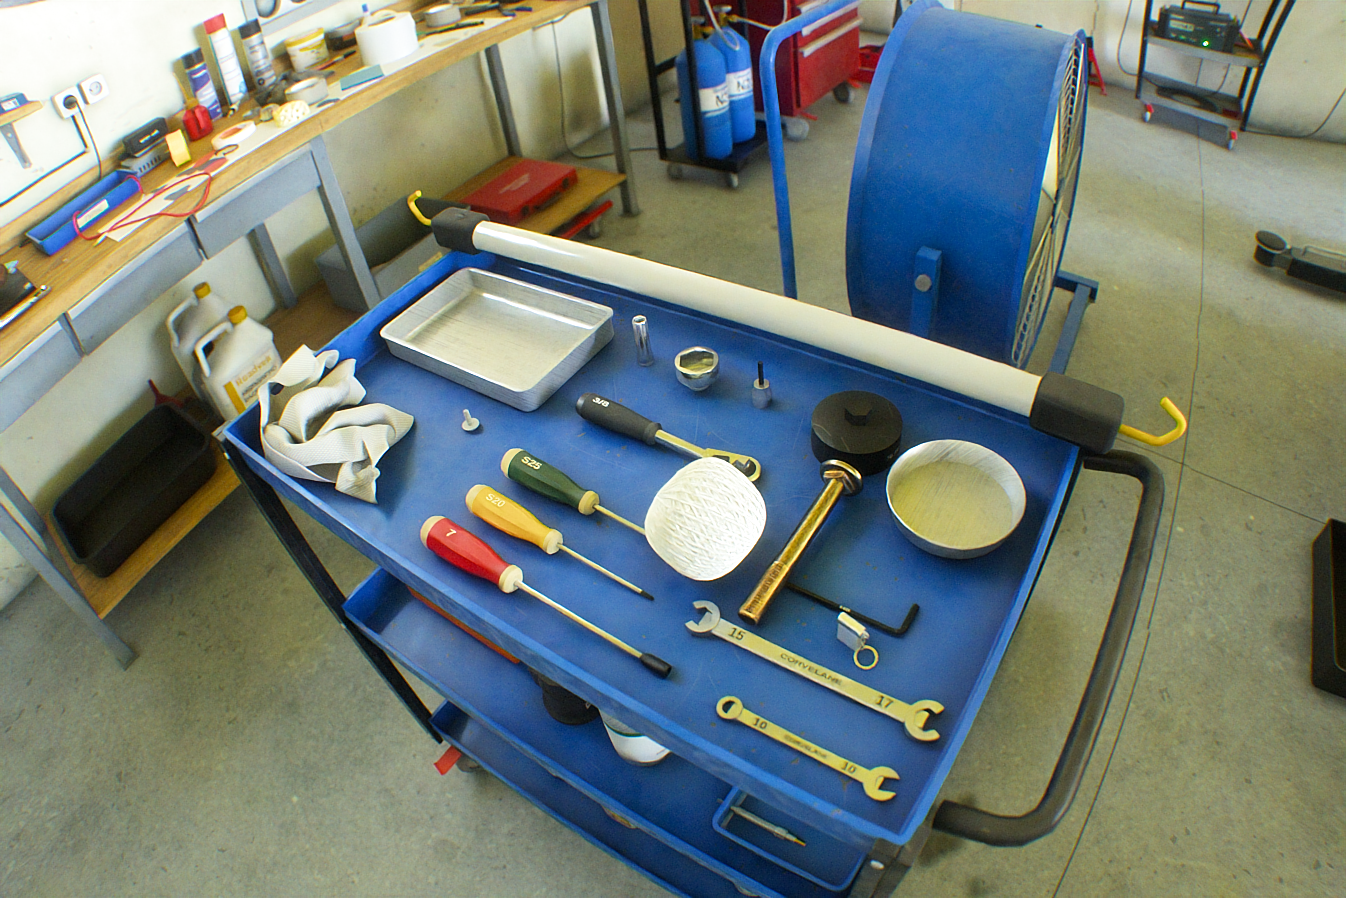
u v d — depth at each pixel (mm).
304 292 2368
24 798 1300
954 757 438
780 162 1339
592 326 887
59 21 1422
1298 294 2032
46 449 1776
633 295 921
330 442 744
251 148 1489
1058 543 1530
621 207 2816
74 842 1221
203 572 1771
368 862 1213
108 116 1625
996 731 1260
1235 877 948
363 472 741
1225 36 2627
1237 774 1064
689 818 796
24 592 1775
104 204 1432
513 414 803
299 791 1325
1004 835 400
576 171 2708
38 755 1378
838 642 568
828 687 537
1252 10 2778
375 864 1210
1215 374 1818
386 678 1101
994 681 1334
